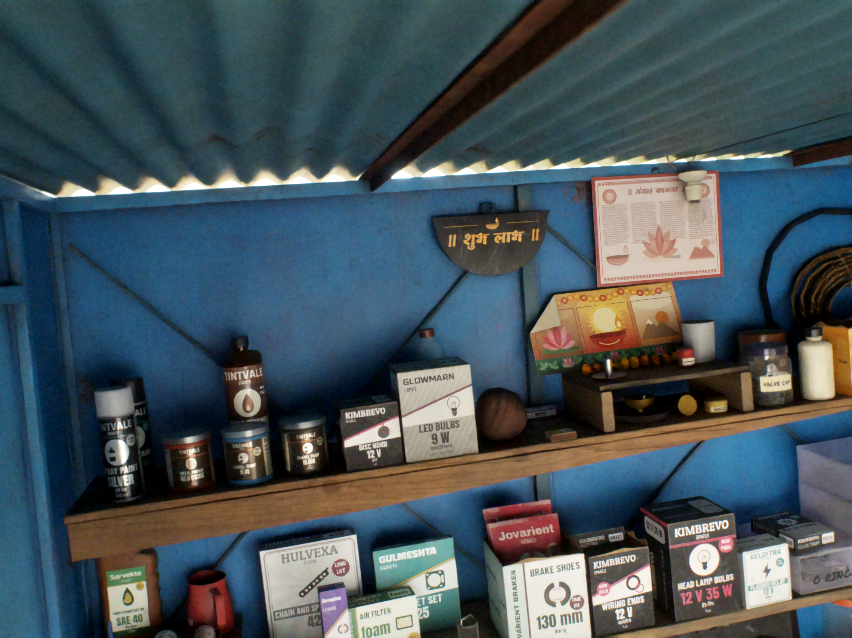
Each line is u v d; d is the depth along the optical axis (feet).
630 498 6.543
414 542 5.793
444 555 5.807
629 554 5.513
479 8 2.281
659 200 6.353
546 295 6.314
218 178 5.625
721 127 4.864
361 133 4.309
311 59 2.547
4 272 4.529
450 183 6.056
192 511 4.920
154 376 5.795
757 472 6.746
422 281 6.123
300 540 5.829
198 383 5.855
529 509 5.909
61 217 5.620
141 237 5.726
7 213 4.585
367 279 6.044
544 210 6.273
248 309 5.893
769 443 6.752
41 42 2.179
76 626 5.388
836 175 6.731
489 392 5.456
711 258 6.464
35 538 4.709
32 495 4.693
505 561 5.602
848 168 6.749
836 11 2.463
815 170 6.692
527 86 3.436
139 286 5.742
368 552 6.161
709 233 6.449
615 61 3.133
